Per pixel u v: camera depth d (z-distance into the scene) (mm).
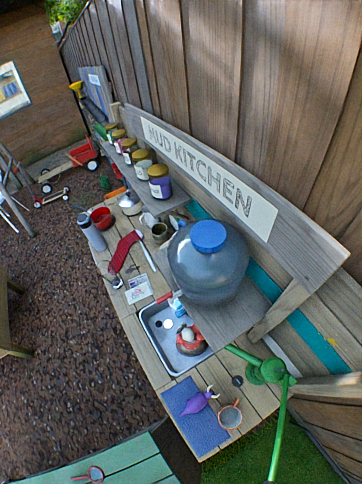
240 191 351
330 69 175
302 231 267
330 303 341
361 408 394
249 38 237
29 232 2008
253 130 358
